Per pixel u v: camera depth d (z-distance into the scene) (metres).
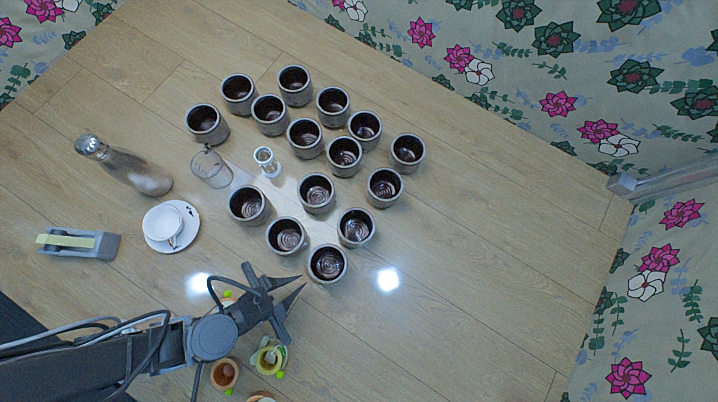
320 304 0.630
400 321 0.626
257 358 0.565
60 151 0.707
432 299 0.640
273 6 0.845
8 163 0.695
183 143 0.722
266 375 0.591
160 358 0.416
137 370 0.374
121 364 0.366
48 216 0.664
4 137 0.713
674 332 0.477
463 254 0.668
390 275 0.651
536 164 0.734
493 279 0.655
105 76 0.767
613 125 0.617
